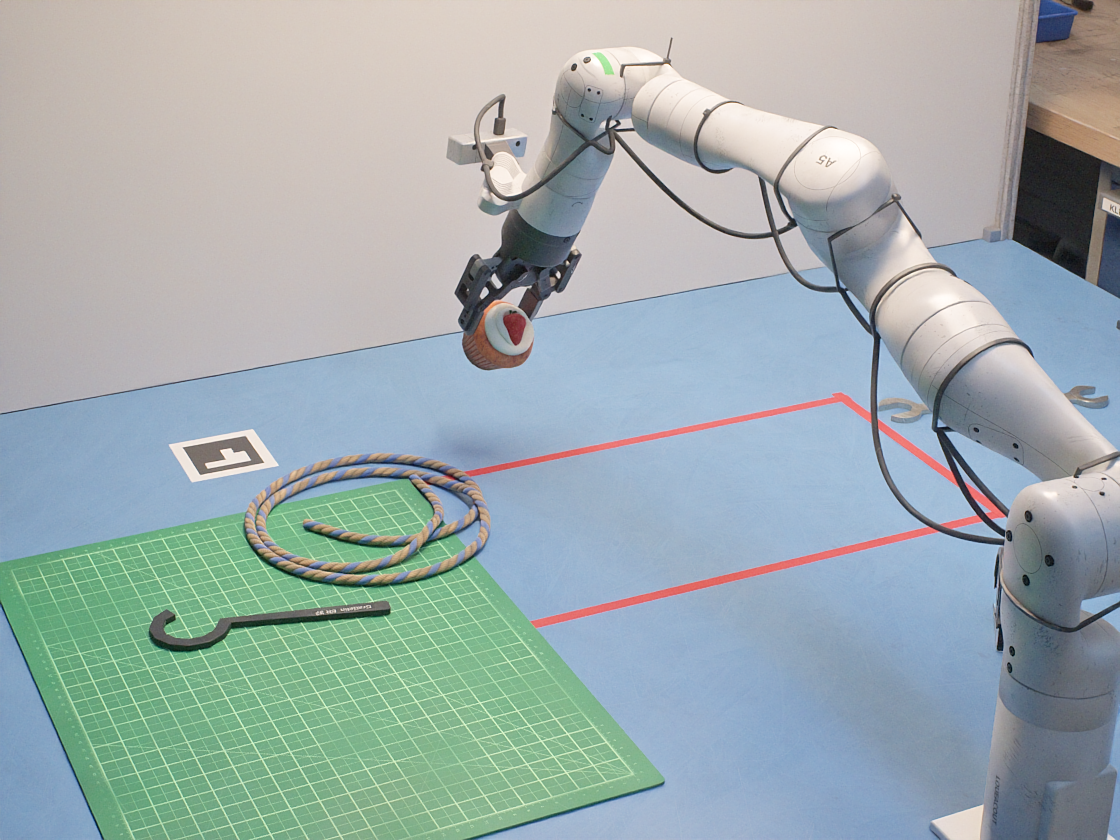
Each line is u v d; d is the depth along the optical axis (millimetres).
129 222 2305
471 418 2340
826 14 2602
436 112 2417
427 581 2008
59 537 2082
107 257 2311
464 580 2010
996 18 2724
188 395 2384
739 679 1866
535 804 1689
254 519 2103
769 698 1839
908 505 1666
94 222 2287
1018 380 1584
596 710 1813
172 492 2171
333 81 2343
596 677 1866
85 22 2189
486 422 2331
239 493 2171
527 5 2411
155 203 2310
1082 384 2445
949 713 1822
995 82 2768
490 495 2175
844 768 1746
